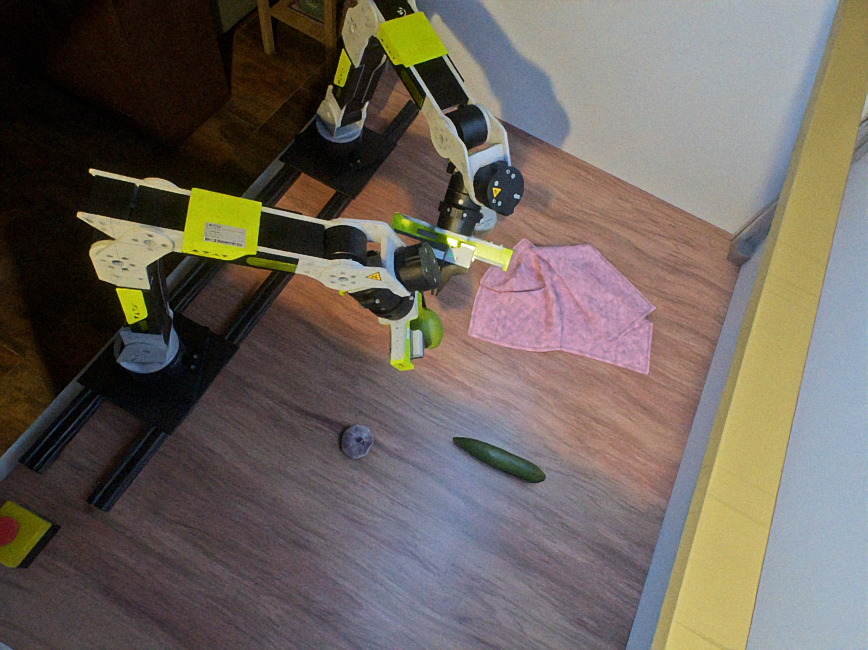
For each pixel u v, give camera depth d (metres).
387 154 1.260
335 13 2.178
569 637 0.930
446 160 1.325
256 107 2.368
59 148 2.145
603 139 1.311
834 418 0.739
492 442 1.051
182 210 0.612
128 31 1.755
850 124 0.444
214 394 1.015
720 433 0.319
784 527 0.722
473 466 1.026
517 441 1.058
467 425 1.058
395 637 0.894
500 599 0.939
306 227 0.668
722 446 0.313
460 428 1.053
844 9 0.511
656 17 1.053
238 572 0.901
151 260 0.630
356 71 0.933
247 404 1.015
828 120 0.442
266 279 1.093
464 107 0.779
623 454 1.078
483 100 1.384
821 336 0.862
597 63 1.175
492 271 1.197
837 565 0.614
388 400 1.056
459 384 1.090
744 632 0.273
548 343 1.140
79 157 2.141
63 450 0.941
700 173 1.264
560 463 1.052
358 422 1.030
